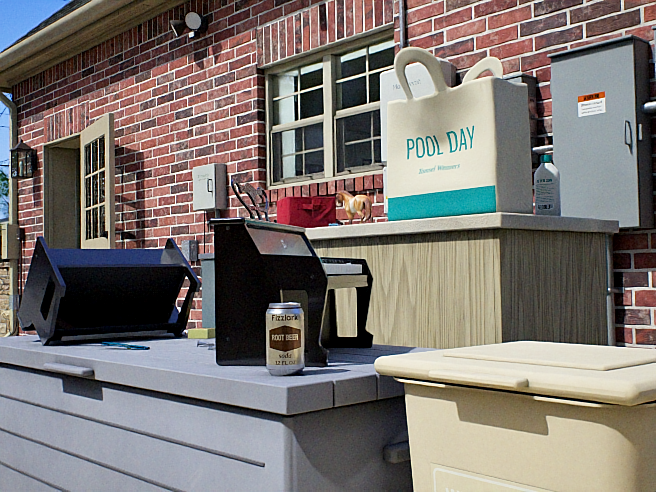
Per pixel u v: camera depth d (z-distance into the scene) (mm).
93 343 2105
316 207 4272
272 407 1254
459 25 3928
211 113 5508
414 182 2031
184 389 1442
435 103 1941
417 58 1913
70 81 7160
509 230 1841
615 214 3174
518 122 1905
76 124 7064
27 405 1998
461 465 1196
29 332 7779
